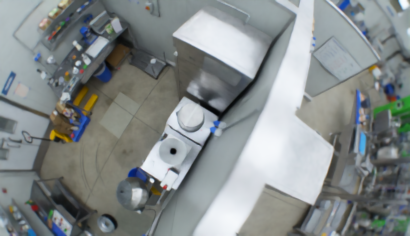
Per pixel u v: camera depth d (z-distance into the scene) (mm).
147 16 1967
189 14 1601
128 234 2202
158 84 3008
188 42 1124
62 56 1893
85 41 2078
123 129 2716
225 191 569
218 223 532
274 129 656
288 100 702
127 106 2829
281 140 647
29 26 892
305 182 964
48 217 1227
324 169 1007
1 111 877
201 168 1394
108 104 2788
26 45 1013
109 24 2054
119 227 2214
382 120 1978
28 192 1389
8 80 898
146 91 2946
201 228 519
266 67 1170
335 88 3674
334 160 3084
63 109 2207
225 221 536
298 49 809
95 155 2515
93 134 2605
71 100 2646
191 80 1734
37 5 810
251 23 1308
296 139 1037
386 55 3495
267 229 2521
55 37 1438
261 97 849
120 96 2858
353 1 3135
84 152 2488
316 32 1830
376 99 4179
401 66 2855
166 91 2992
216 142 1490
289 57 776
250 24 1326
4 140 1006
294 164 989
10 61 820
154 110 2876
